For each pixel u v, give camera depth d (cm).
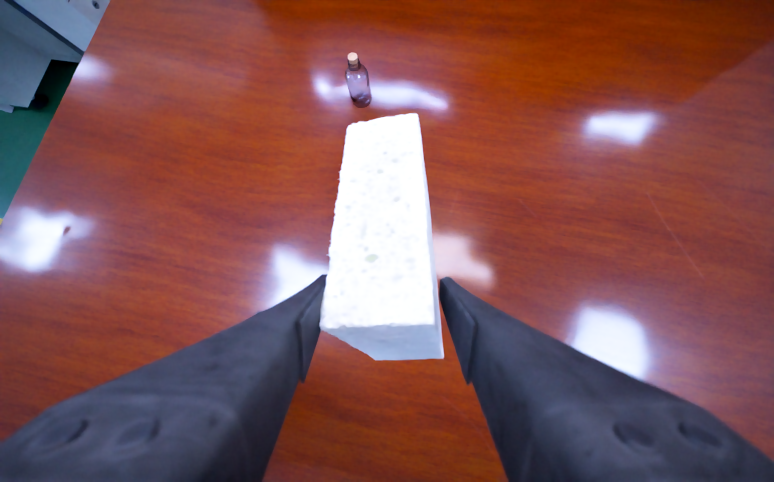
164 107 53.6
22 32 129.6
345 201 11.8
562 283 43.4
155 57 56.2
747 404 38.9
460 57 52.7
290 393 6.7
